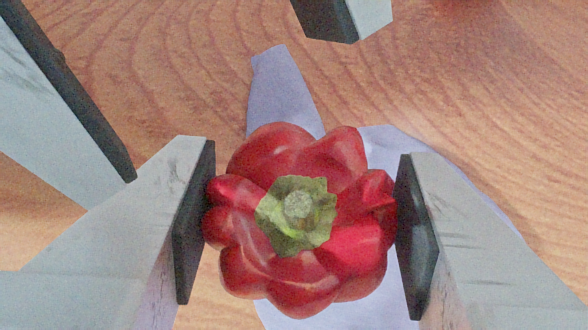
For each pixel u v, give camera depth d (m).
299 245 0.093
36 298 0.063
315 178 0.095
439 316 0.082
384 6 0.080
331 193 0.094
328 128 0.286
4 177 0.282
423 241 0.087
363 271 0.091
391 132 0.279
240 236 0.093
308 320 0.236
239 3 0.315
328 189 0.095
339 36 0.082
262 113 0.282
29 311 0.061
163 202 0.088
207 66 0.301
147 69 0.302
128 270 0.073
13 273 0.066
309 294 0.091
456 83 0.292
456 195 0.096
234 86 0.296
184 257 0.086
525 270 0.079
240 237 0.093
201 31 0.309
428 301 0.089
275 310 0.242
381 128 0.282
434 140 0.281
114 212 0.084
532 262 0.080
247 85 0.296
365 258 0.091
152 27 0.311
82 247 0.076
